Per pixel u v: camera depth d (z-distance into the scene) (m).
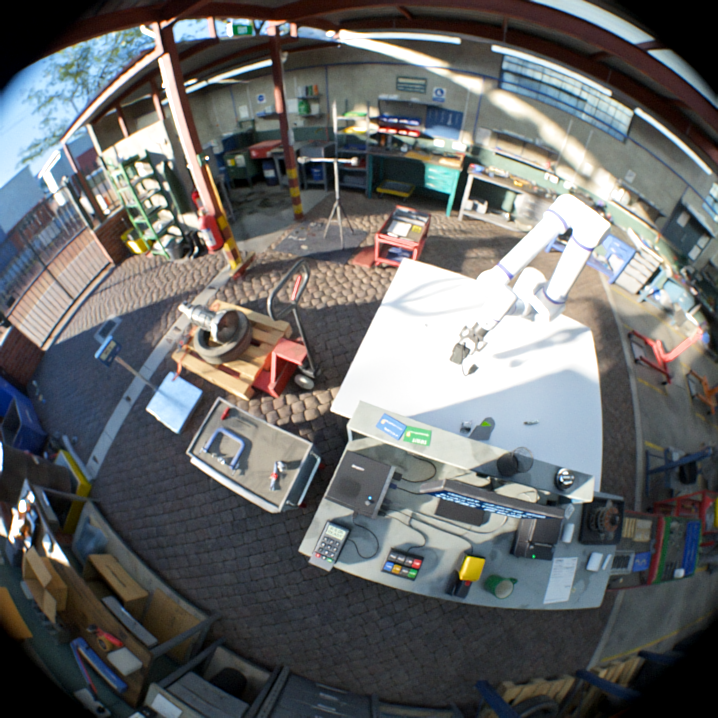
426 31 1.267
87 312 2.861
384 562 0.724
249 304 2.715
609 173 2.127
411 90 2.560
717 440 1.406
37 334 2.710
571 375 1.275
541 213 2.935
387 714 0.620
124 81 0.773
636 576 0.579
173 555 1.383
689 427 1.674
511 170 3.067
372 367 1.321
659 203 1.834
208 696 0.406
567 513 0.761
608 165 2.042
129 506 1.541
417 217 2.798
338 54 2.238
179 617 0.970
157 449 1.853
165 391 2.072
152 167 2.279
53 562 0.520
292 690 0.716
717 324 1.972
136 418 1.994
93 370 2.278
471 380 1.275
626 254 2.540
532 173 2.923
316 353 2.377
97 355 1.382
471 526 0.790
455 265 3.055
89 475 1.582
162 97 2.228
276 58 1.521
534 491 0.835
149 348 2.437
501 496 0.540
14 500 0.669
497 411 1.182
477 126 2.706
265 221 3.701
